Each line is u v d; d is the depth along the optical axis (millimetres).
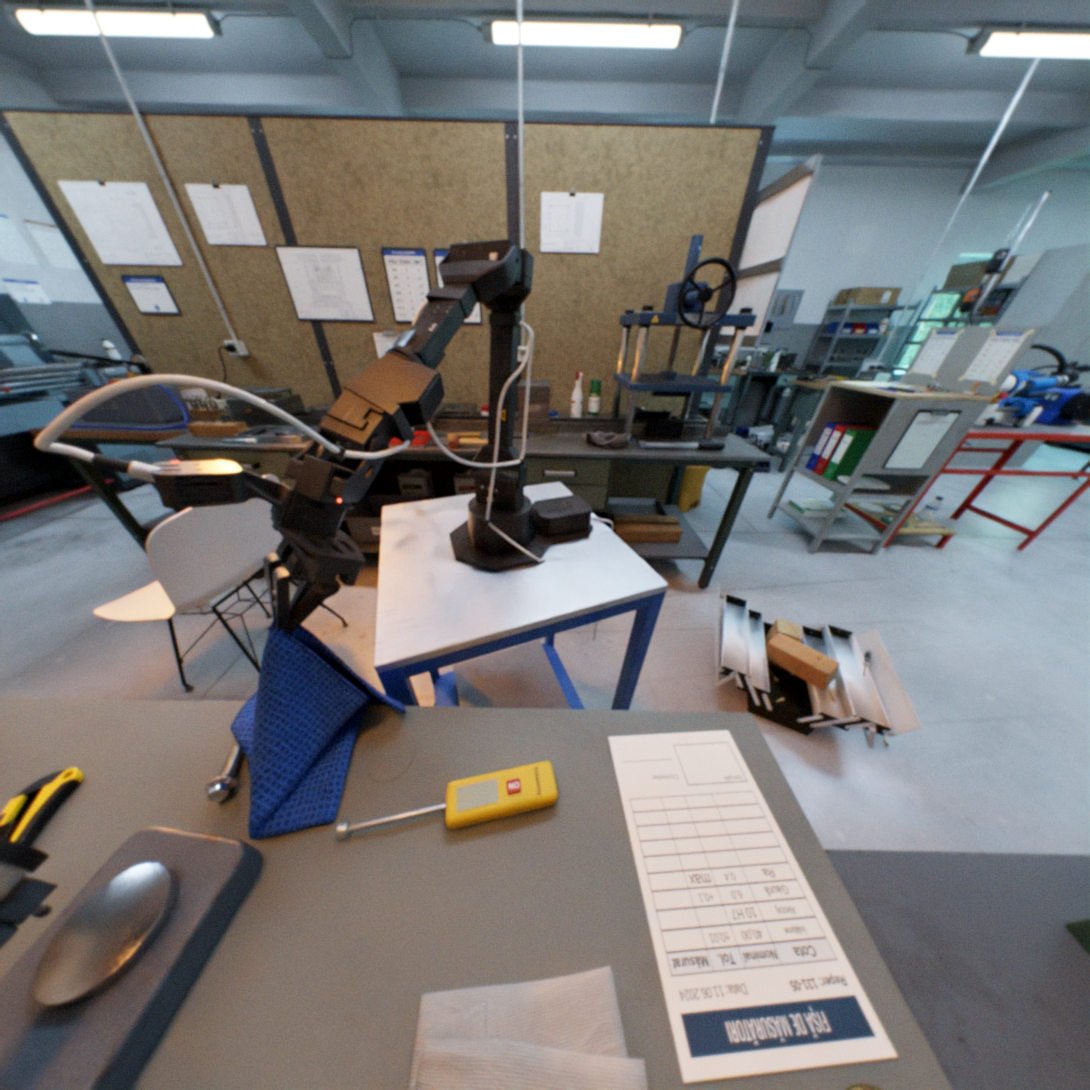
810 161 1226
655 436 1623
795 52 2117
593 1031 218
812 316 4289
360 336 1872
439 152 1471
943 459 1820
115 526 2325
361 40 2129
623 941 254
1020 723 1258
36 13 1939
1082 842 963
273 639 316
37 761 349
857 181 3600
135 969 217
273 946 248
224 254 1677
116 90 2704
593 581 557
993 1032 307
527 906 268
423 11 1935
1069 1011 317
